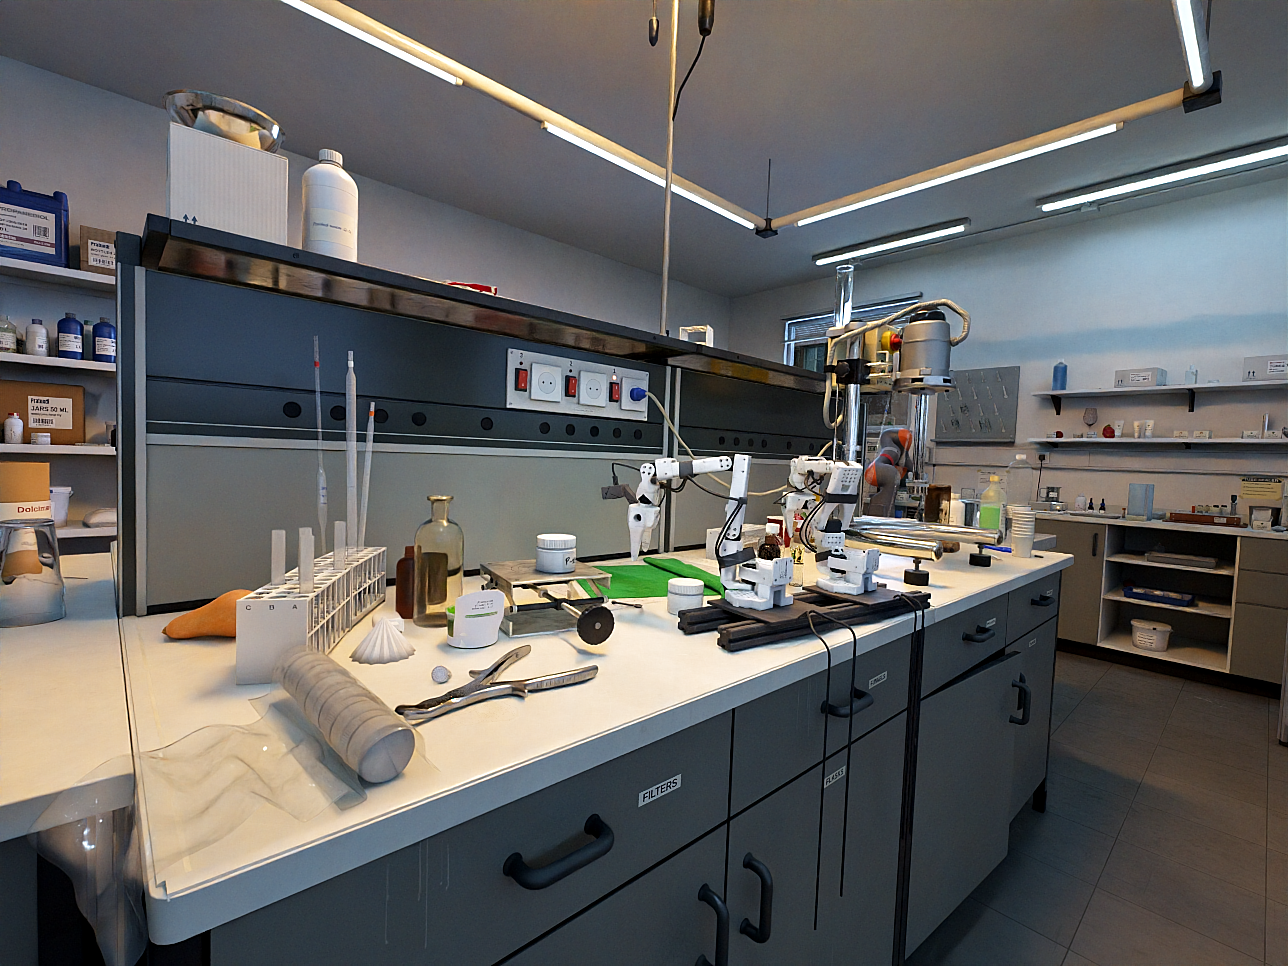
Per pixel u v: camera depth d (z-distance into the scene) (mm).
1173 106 2223
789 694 871
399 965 487
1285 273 3562
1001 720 1507
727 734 773
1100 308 4220
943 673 1295
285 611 677
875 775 1089
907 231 4589
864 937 1099
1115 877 1713
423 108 3171
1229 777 2310
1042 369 4481
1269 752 2534
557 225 4729
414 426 1193
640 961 686
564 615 996
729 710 773
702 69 2770
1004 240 4664
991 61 2643
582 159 3656
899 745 1156
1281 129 3074
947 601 1214
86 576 1164
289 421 1041
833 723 968
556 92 2988
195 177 931
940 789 1302
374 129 3399
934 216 4297
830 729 962
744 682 741
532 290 4937
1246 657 3178
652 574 1374
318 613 731
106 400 3185
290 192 3708
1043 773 1989
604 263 5436
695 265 5583
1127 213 4106
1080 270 4304
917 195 3974
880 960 1156
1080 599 3714
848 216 4352
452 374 1241
